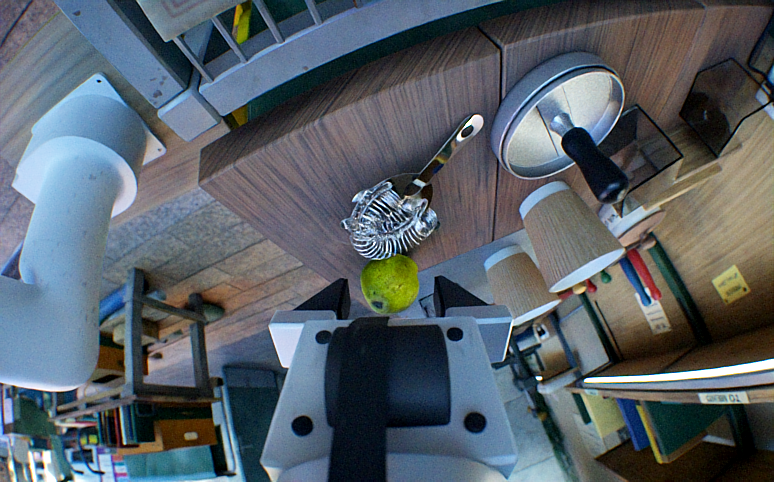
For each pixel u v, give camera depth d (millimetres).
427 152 249
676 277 597
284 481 63
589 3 187
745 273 394
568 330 1643
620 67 219
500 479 66
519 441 3417
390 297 330
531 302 438
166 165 347
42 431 1677
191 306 1870
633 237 461
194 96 144
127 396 1122
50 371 138
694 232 509
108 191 237
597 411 930
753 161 317
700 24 184
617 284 898
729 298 446
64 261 171
